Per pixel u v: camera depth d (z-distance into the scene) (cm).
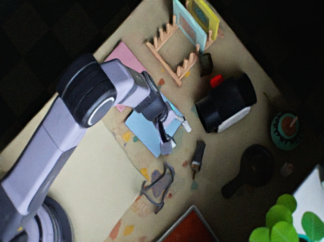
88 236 143.8
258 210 144.4
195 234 142.2
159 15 154.6
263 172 145.9
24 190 98.6
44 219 125.7
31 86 243.1
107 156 147.5
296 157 146.7
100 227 144.2
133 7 248.9
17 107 241.5
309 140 147.5
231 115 141.0
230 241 143.1
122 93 97.9
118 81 95.4
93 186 146.2
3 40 247.1
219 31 151.1
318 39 244.8
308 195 121.0
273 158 145.4
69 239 139.1
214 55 152.2
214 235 141.5
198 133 148.3
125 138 148.4
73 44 246.3
